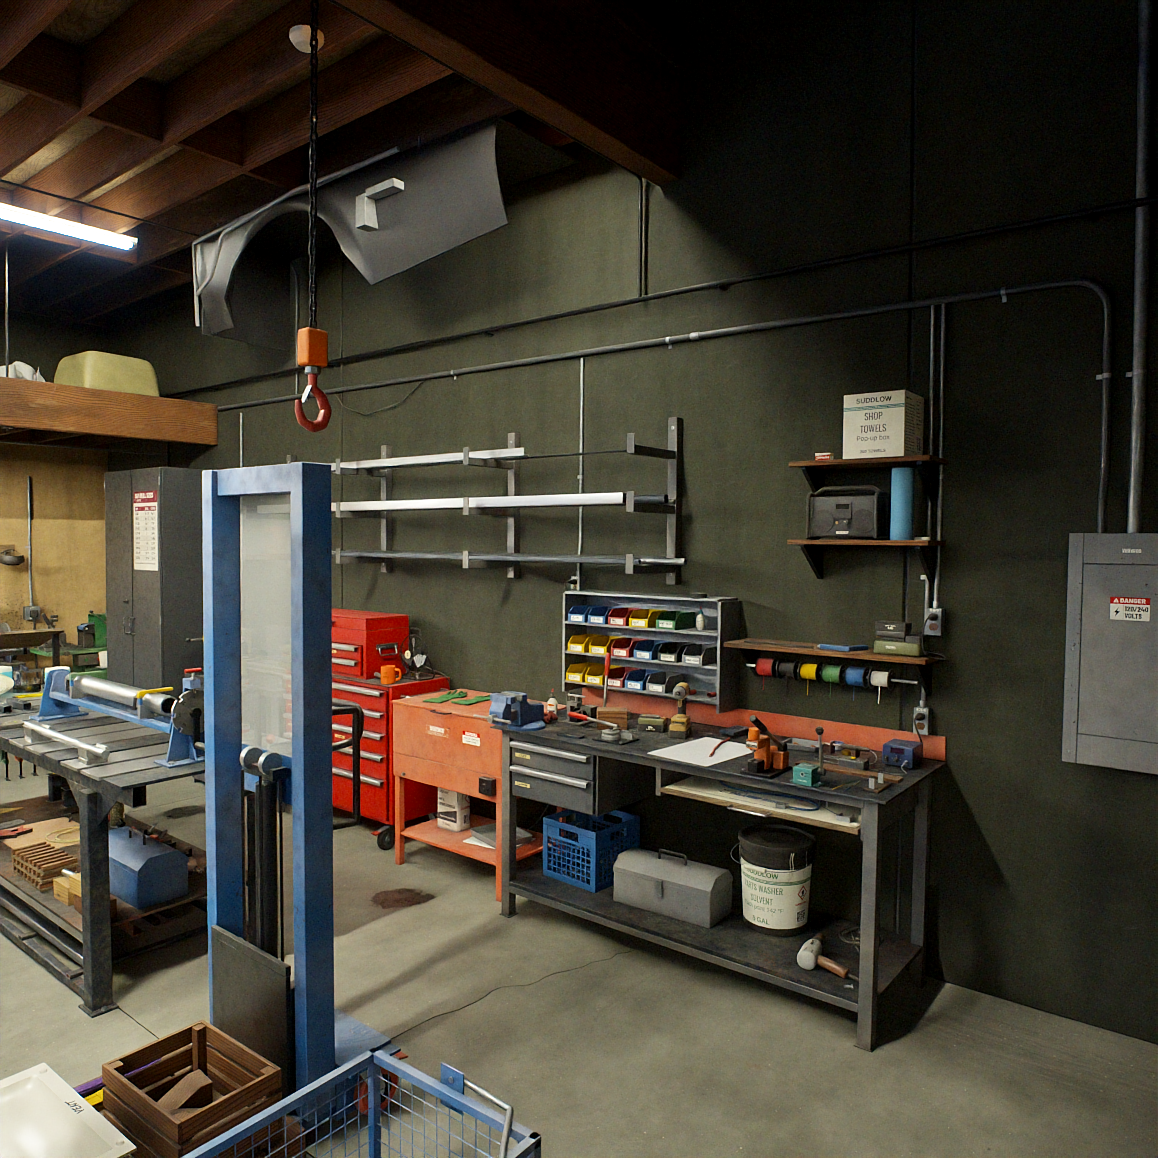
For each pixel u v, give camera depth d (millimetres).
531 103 3441
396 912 4127
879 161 3568
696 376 4138
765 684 3956
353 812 2601
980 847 3393
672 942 3518
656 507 4048
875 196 3583
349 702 2758
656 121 3987
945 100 3398
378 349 5598
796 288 3811
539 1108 2696
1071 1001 3201
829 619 3758
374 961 3640
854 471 3672
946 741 3465
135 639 6559
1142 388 2981
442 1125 2610
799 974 3215
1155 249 2979
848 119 3643
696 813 4201
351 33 3343
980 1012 3263
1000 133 3277
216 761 2769
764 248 3901
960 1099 2743
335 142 4731
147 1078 2459
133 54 3614
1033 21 3192
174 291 7243
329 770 2522
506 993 3392
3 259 6765
